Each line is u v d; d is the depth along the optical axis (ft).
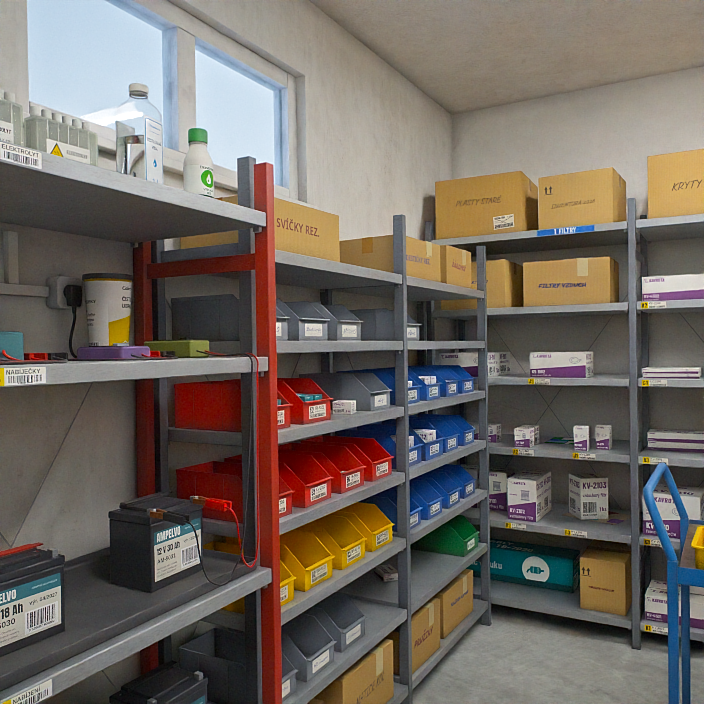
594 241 10.986
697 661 9.407
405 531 8.075
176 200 4.369
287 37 8.116
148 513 4.738
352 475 7.132
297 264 6.100
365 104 9.829
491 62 10.492
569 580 11.008
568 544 11.907
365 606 8.175
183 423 6.142
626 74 11.041
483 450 10.711
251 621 5.555
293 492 6.101
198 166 5.050
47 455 5.234
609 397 11.531
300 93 8.486
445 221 11.248
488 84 11.377
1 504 4.903
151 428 5.943
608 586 10.145
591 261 10.294
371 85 9.998
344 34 9.313
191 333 6.072
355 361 9.503
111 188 3.915
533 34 9.565
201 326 6.012
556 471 11.991
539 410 12.123
